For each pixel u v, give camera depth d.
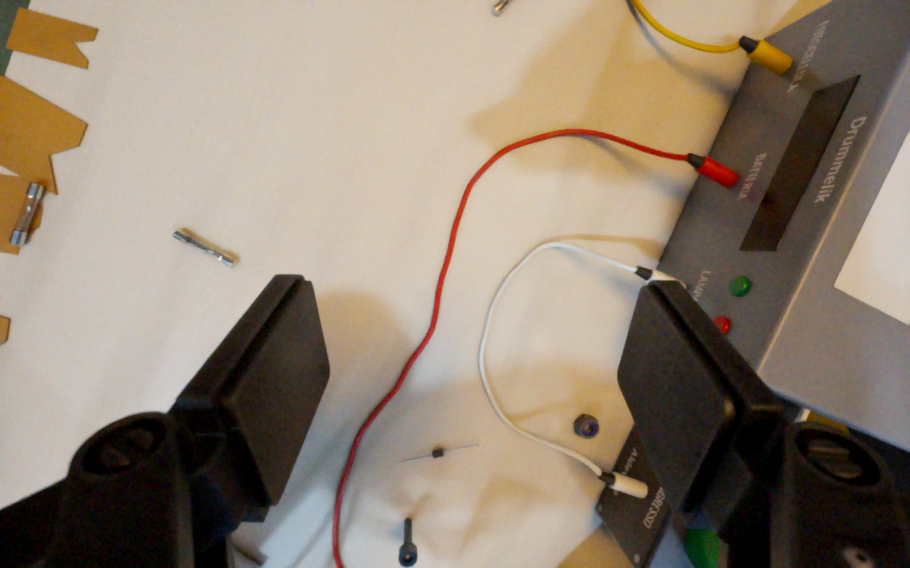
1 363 0.268
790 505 0.051
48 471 0.280
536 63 0.291
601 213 0.311
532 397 0.322
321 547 0.313
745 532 0.064
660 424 0.084
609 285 0.319
